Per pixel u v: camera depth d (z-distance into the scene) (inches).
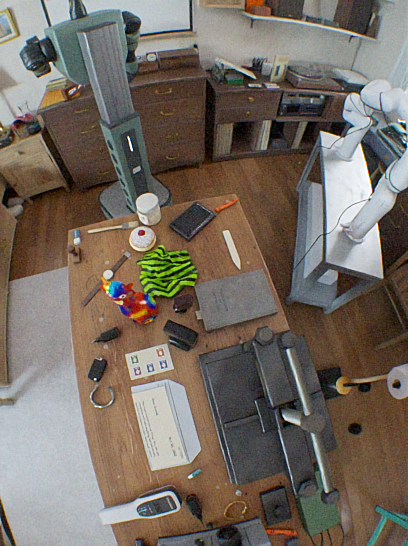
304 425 12.10
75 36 24.42
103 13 23.78
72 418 49.67
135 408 23.91
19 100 55.05
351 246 40.63
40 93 56.07
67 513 38.88
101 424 23.30
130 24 29.17
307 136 85.69
